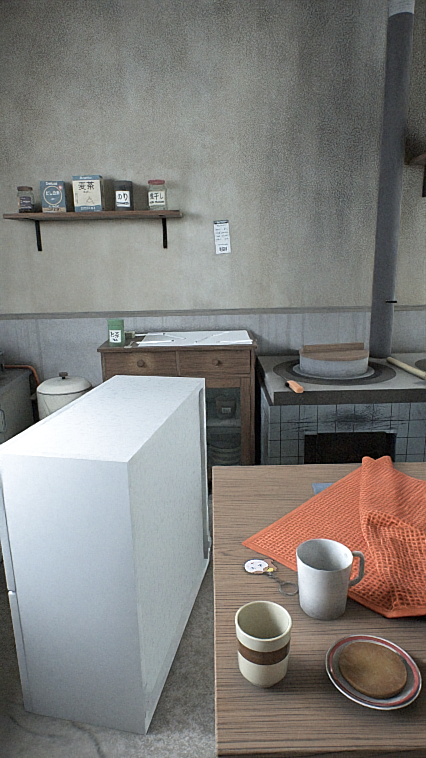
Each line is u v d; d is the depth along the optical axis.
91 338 2.654
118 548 1.161
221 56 2.325
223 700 0.582
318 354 2.233
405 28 2.180
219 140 2.415
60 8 2.273
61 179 2.456
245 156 2.433
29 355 2.675
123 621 1.212
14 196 2.474
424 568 0.805
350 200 2.486
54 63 2.329
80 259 2.551
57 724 1.323
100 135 2.407
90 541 1.173
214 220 2.507
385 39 2.311
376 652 0.618
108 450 1.166
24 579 1.245
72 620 1.245
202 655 1.539
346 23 2.293
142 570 1.275
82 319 2.628
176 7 2.274
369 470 1.128
